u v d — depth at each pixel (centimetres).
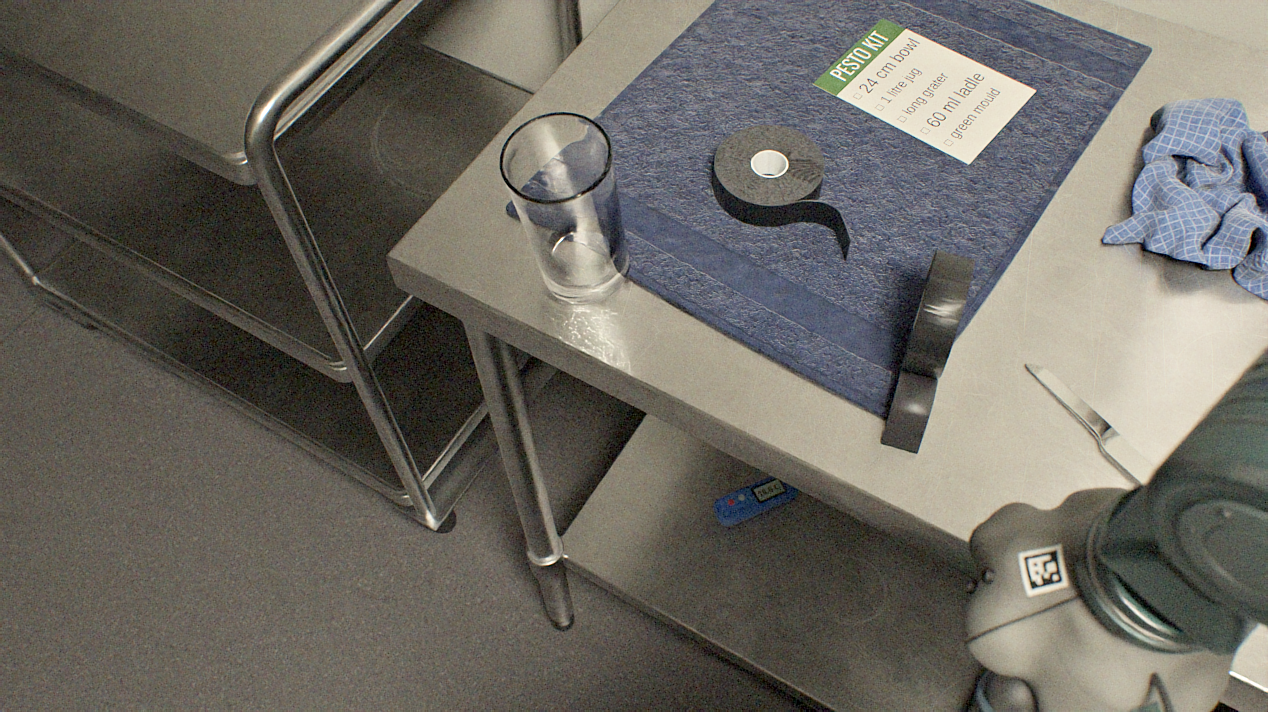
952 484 70.1
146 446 178.6
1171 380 73.6
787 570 133.4
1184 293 77.4
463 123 141.8
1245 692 63.2
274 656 158.2
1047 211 82.1
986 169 84.1
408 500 151.2
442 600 161.7
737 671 153.8
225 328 167.5
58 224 137.7
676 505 138.9
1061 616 41.2
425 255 82.6
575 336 77.9
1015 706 43.8
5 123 145.9
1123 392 73.3
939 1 95.0
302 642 159.1
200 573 165.8
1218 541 30.8
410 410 157.9
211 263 130.9
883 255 80.0
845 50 92.2
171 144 96.7
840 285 78.7
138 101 97.7
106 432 180.4
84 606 163.8
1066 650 41.3
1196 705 42.0
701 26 94.7
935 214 81.9
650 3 97.3
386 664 156.7
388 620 160.4
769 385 74.9
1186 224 77.1
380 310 125.8
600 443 175.0
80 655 159.6
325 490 172.6
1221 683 42.0
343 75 98.7
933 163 84.7
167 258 131.6
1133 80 89.2
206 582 165.0
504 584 162.6
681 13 96.3
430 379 160.6
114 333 168.5
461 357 162.5
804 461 71.6
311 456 176.1
